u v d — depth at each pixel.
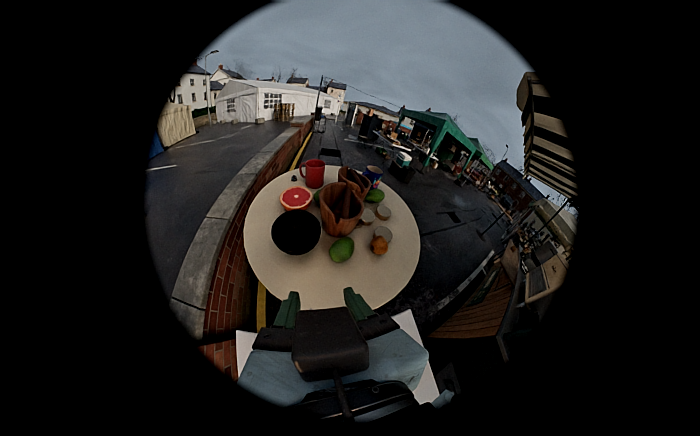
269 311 0.632
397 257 0.351
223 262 0.440
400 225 0.459
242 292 0.548
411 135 9.899
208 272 0.277
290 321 0.061
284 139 1.796
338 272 0.277
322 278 0.254
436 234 1.993
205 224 0.422
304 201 0.363
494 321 0.272
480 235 2.396
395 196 0.601
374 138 6.307
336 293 0.236
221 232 0.460
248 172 0.932
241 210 0.748
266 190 0.400
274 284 0.202
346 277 0.272
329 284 0.248
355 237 0.370
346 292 0.123
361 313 0.082
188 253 0.245
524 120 0.230
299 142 3.020
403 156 3.097
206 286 0.230
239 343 0.072
